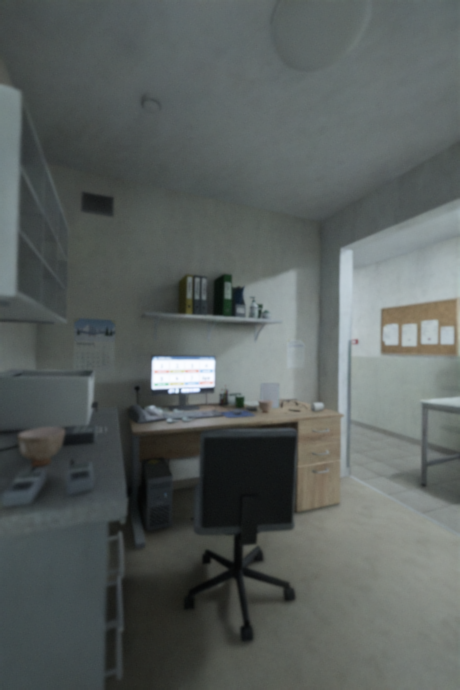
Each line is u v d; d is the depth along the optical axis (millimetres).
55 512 633
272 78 1530
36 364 2245
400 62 1434
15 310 984
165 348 2604
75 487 690
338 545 1915
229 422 2050
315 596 1516
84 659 652
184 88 1599
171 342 2623
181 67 1479
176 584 1577
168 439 2447
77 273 2350
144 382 2536
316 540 1961
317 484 2305
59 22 1283
